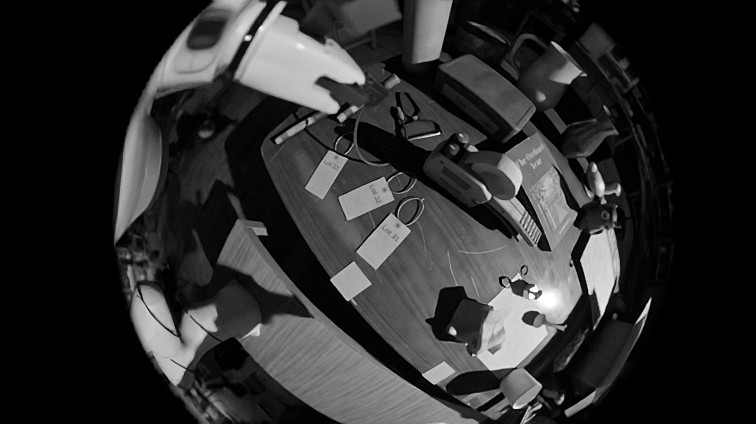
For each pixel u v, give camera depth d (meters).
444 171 0.239
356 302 0.279
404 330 0.274
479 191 0.219
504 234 0.290
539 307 0.274
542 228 0.262
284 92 0.087
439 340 0.271
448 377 0.261
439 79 0.278
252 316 0.324
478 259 0.286
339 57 0.089
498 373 0.257
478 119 0.294
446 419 0.313
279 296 0.363
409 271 0.285
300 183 0.300
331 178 0.298
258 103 1.150
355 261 0.286
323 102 0.115
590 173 0.257
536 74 0.213
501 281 0.282
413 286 0.282
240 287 0.349
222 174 1.078
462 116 0.314
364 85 0.137
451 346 0.270
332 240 0.290
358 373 0.342
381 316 0.277
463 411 0.317
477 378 0.258
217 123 1.012
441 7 0.134
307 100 0.105
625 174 0.959
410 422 0.314
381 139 0.307
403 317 0.277
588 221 0.245
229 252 0.372
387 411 0.323
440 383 0.259
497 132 0.281
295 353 0.346
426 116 0.313
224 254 0.372
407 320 0.276
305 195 0.297
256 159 1.084
